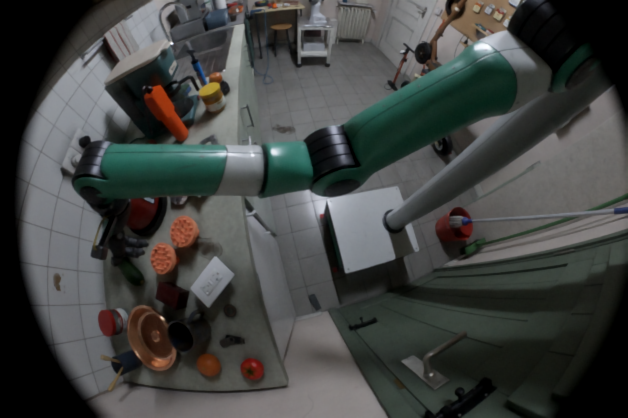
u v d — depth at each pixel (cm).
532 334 20.7
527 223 87.8
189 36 89.4
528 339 20.3
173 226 40.3
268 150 25.4
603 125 27.1
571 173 52.1
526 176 83.9
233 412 24.5
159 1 54.9
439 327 49.2
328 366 44.9
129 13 35.4
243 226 48.1
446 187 60.1
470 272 89.1
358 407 24.2
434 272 132.5
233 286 42.6
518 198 93.2
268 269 74.8
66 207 25.2
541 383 9.2
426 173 168.8
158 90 35.7
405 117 21.0
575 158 47.9
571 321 14.0
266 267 72.1
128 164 14.9
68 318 17.0
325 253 136.0
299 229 140.0
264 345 38.3
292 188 28.2
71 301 20.1
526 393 9.6
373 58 237.6
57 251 19.8
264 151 26.7
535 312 26.1
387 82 215.1
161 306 37.3
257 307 41.6
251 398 30.8
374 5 191.8
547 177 68.5
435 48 126.5
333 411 24.3
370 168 26.9
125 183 15.1
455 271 107.1
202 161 20.6
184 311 38.2
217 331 37.8
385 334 58.5
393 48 219.8
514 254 74.2
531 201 83.0
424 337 47.0
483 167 43.2
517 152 32.4
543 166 69.9
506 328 29.4
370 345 53.3
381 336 57.9
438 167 173.4
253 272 44.7
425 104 19.3
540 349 15.8
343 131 28.5
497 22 73.8
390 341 51.6
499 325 32.4
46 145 16.8
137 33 47.4
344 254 107.2
